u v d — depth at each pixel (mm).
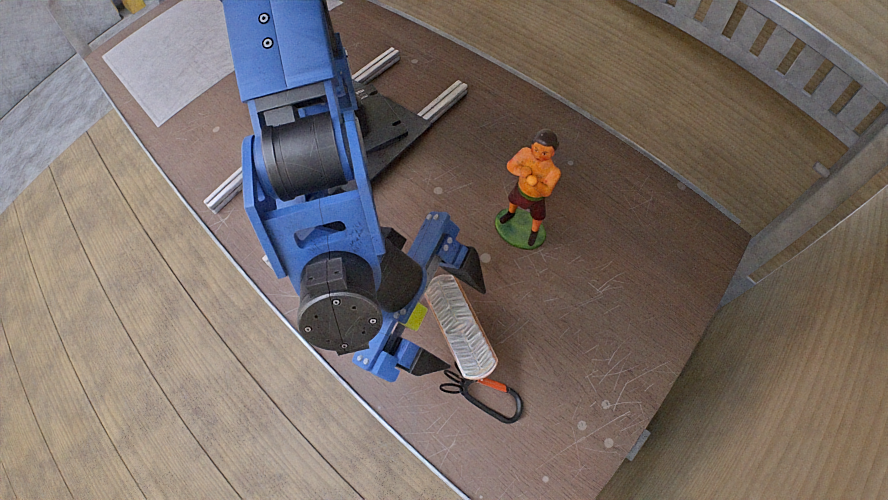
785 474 347
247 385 1017
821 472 296
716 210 588
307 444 957
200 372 1029
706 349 863
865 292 400
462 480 440
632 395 476
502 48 907
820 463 306
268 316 1098
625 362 494
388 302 364
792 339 525
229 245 569
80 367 1022
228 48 769
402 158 628
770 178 641
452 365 497
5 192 1341
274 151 261
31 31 1512
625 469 791
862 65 388
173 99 709
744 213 737
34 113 1599
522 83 699
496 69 715
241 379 1024
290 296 535
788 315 585
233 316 1098
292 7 246
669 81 672
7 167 1422
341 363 498
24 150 1460
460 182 608
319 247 286
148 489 888
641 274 544
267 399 1003
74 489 866
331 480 921
